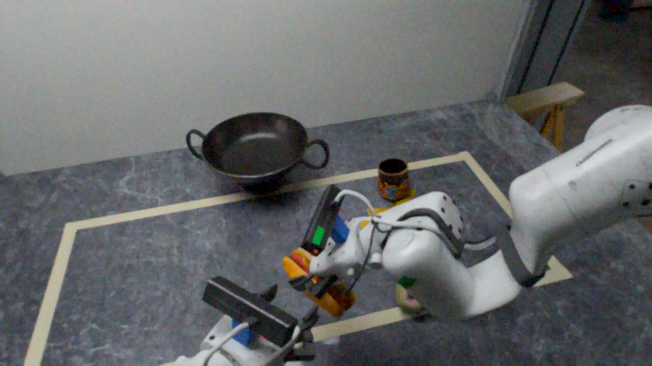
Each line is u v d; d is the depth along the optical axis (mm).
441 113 1426
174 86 1148
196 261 962
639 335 813
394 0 1143
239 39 1104
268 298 615
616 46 3808
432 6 1185
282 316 461
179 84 1147
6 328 840
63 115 1122
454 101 1457
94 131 1178
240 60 1146
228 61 1139
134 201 1115
